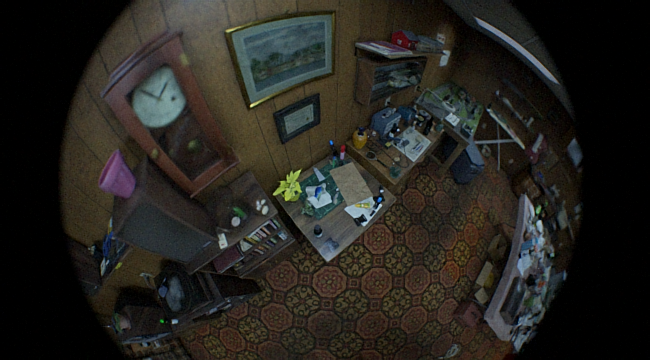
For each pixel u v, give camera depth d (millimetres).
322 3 436
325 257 962
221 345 1020
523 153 1535
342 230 1046
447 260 1500
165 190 436
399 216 1840
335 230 1048
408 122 1515
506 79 1150
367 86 915
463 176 1873
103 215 285
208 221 711
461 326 984
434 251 1583
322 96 901
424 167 2186
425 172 2141
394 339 1102
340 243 1004
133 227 295
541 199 1115
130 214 269
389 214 1860
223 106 572
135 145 351
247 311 1314
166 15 146
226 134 675
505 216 1648
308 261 1628
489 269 1162
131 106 213
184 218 487
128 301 392
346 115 1178
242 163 863
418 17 726
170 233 450
